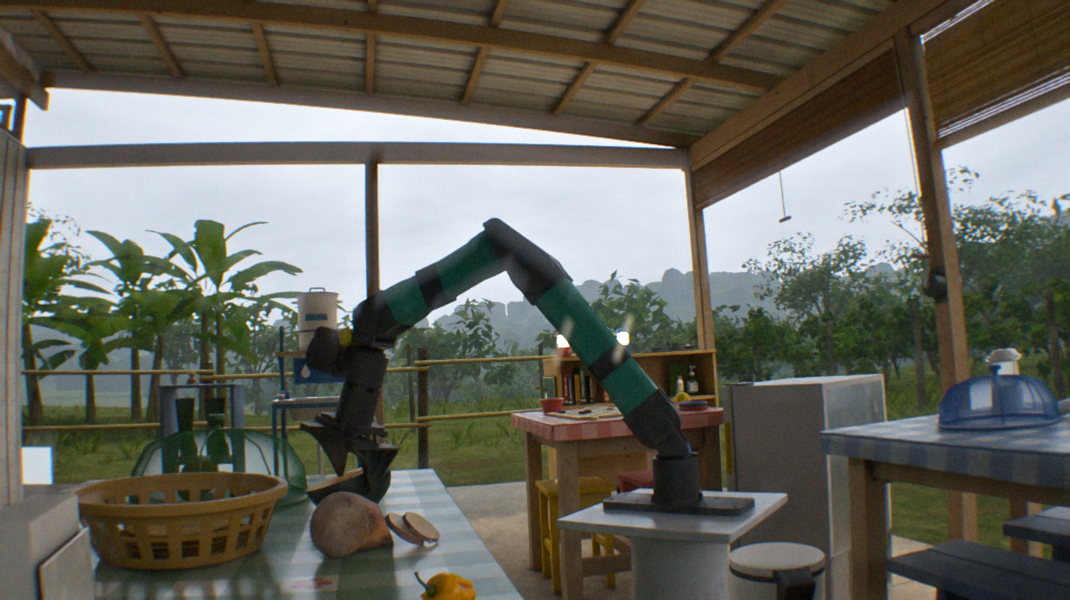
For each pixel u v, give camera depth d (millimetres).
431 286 1000
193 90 4415
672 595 833
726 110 4815
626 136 5051
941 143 2713
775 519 2429
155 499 1060
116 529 714
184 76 4509
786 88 3839
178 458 1087
